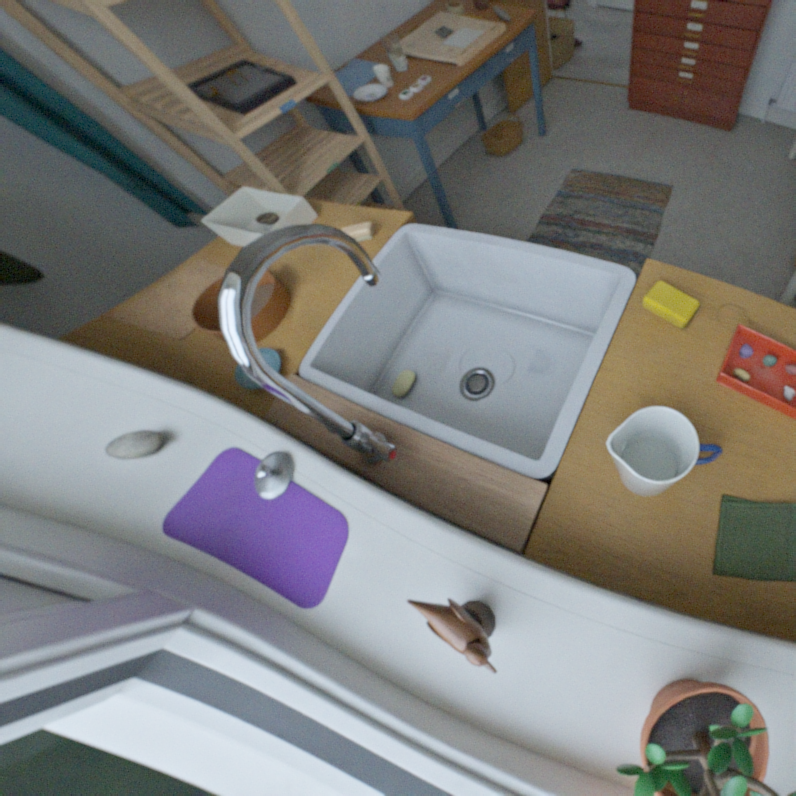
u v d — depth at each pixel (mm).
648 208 2055
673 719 268
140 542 381
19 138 942
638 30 2057
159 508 396
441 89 1352
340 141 1302
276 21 1256
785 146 2458
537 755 310
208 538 380
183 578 346
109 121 1027
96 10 782
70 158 995
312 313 696
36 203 975
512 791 262
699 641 360
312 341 669
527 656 353
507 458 586
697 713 268
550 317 938
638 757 313
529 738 319
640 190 2121
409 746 268
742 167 2290
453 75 1403
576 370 901
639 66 2245
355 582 373
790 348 631
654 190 2127
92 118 965
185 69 1084
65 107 940
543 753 314
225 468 414
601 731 324
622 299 697
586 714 331
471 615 335
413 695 329
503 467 572
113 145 1004
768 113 2553
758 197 2156
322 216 821
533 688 340
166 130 1073
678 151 2333
